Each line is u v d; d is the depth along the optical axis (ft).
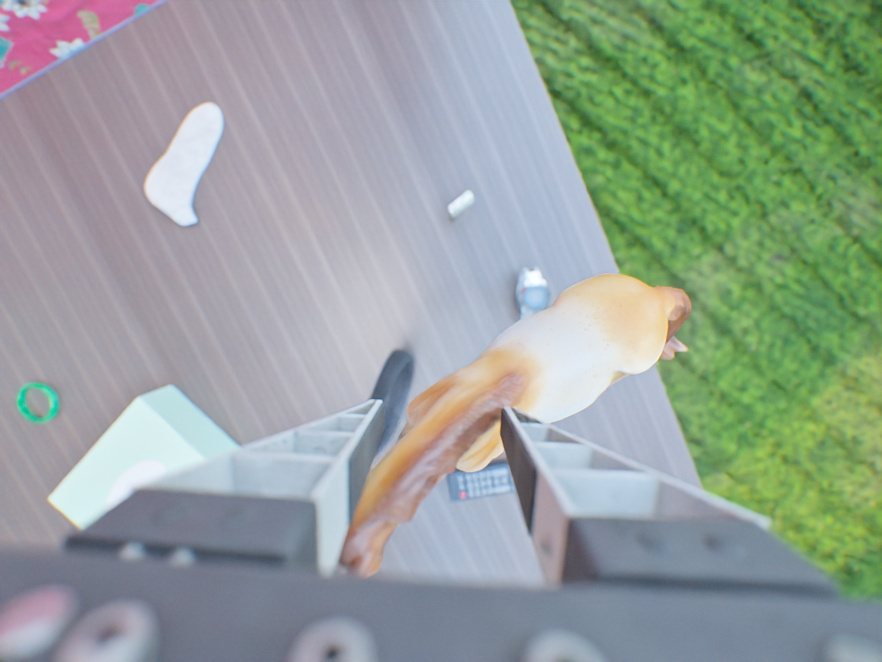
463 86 1.698
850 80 4.124
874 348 4.514
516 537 1.983
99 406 1.934
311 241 1.802
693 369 4.593
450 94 1.704
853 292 4.420
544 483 0.241
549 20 4.102
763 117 4.189
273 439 0.283
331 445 0.301
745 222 4.353
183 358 1.891
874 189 4.272
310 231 1.796
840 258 4.383
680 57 4.135
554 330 0.492
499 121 1.715
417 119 1.721
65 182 1.788
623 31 4.113
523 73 1.685
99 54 1.708
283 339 1.868
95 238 1.821
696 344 4.552
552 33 4.131
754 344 4.538
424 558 2.010
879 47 4.067
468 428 0.372
